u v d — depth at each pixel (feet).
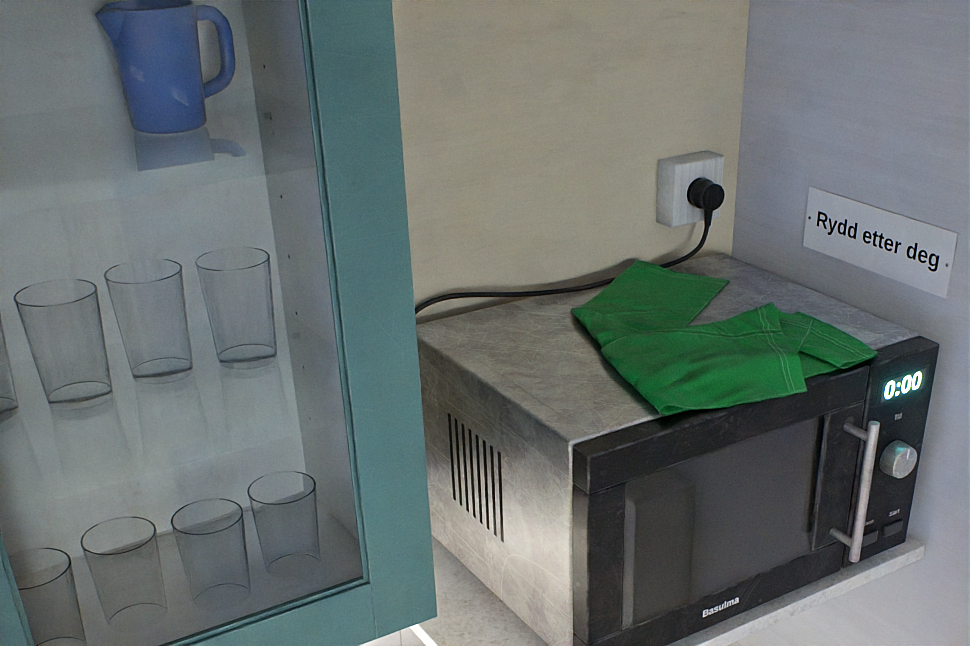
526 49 4.403
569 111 4.625
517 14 4.321
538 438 3.796
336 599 3.651
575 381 4.018
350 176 3.071
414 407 3.502
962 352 4.469
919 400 4.386
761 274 4.953
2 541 2.985
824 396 4.062
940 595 4.939
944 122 4.236
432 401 4.438
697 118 4.995
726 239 5.391
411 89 4.216
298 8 2.832
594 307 4.611
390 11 2.940
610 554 3.799
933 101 4.250
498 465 4.106
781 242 5.140
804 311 4.576
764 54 4.899
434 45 4.193
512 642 4.281
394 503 3.615
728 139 5.140
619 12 4.558
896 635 5.243
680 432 3.735
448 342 4.328
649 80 4.774
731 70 4.986
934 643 5.052
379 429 3.466
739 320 4.353
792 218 5.039
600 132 4.750
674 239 5.215
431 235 4.519
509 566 4.277
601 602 3.876
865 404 4.226
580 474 3.629
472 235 4.622
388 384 3.415
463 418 4.244
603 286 4.839
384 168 3.115
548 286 4.938
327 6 2.848
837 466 4.278
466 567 4.715
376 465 3.515
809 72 4.716
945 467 4.709
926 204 4.411
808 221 4.943
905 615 5.156
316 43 2.871
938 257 4.418
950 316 4.468
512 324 4.480
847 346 4.204
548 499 3.861
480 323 4.491
